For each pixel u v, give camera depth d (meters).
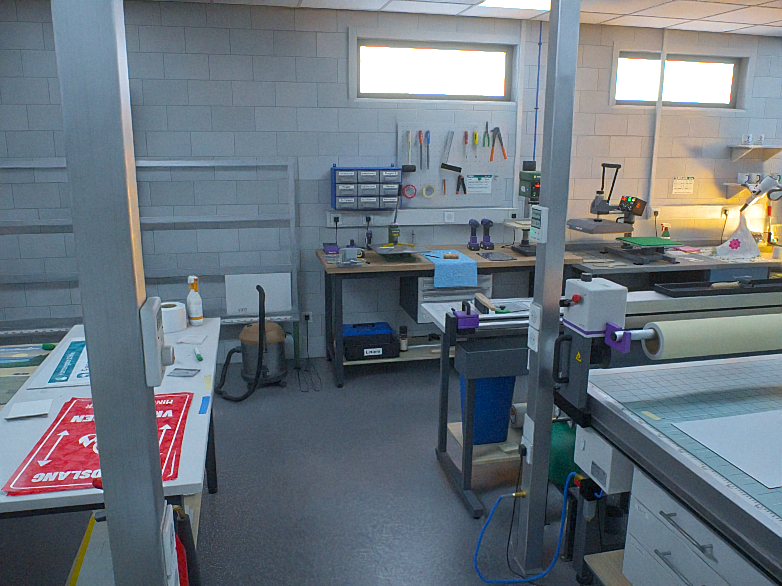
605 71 5.276
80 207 0.890
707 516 1.659
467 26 4.932
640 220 5.674
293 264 4.871
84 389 2.244
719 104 5.697
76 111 0.860
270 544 2.847
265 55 4.645
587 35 5.169
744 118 5.682
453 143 5.097
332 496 3.237
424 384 4.716
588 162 5.429
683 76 5.585
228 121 4.692
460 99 5.147
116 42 0.855
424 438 3.872
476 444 3.321
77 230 0.896
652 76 5.517
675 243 4.976
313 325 5.202
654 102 5.546
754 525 1.514
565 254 4.935
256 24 4.583
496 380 3.236
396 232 4.739
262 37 4.612
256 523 3.001
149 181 4.661
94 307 0.925
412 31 4.834
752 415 2.073
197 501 2.817
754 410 2.118
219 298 4.976
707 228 5.856
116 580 1.030
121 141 0.883
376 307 5.291
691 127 5.579
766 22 4.900
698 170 5.694
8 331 4.451
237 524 2.991
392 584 2.599
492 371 2.852
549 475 2.752
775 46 5.589
